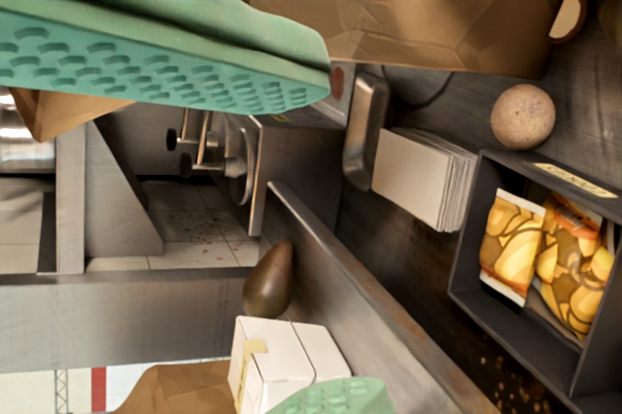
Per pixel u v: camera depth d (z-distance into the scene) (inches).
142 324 38.71
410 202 29.07
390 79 35.53
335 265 28.31
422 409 21.32
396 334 23.14
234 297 40.24
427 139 30.31
